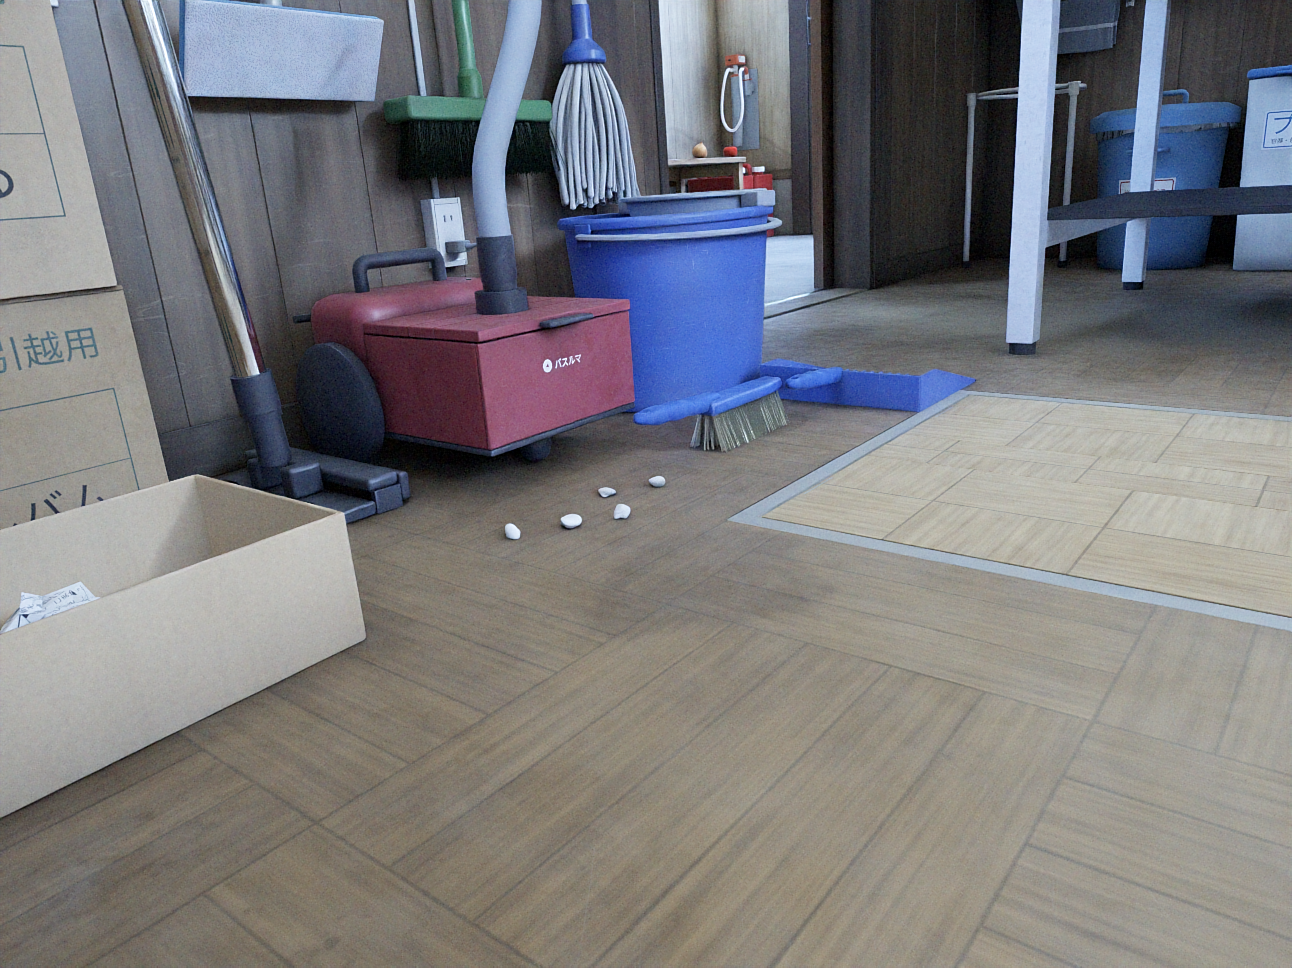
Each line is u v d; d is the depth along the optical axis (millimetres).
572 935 414
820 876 439
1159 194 1966
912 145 2715
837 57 2484
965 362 1564
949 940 397
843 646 652
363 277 1163
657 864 454
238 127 1157
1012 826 463
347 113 1272
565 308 1100
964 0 2865
